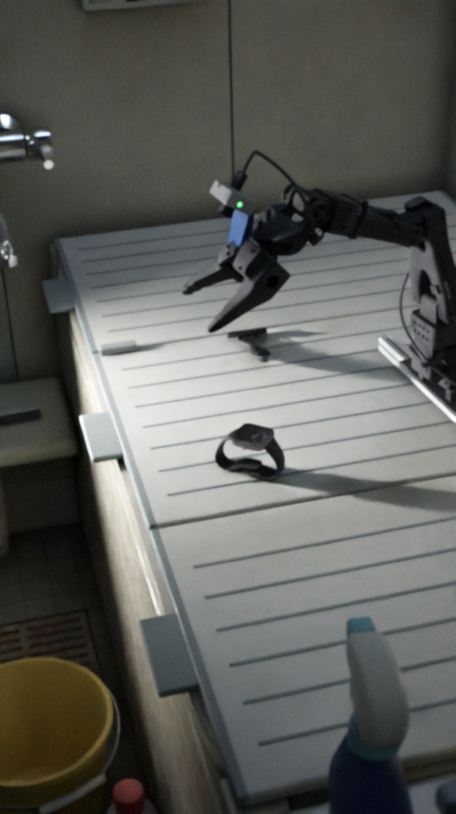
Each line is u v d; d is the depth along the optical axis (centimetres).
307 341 156.2
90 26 173.7
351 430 137.5
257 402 143.4
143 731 155.7
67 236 190.3
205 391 145.9
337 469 130.7
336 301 166.2
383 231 121.2
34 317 196.3
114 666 183.4
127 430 138.7
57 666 158.2
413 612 110.4
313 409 141.7
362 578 114.8
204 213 194.4
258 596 112.9
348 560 117.2
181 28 177.4
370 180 199.2
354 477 129.4
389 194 201.6
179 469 131.5
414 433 136.6
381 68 189.1
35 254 190.5
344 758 82.4
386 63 188.9
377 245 182.3
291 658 105.6
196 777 107.6
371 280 171.7
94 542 190.7
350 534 120.7
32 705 161.4
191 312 164.4
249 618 110.2
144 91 181.0
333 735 97.7
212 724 99.4
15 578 202.1
